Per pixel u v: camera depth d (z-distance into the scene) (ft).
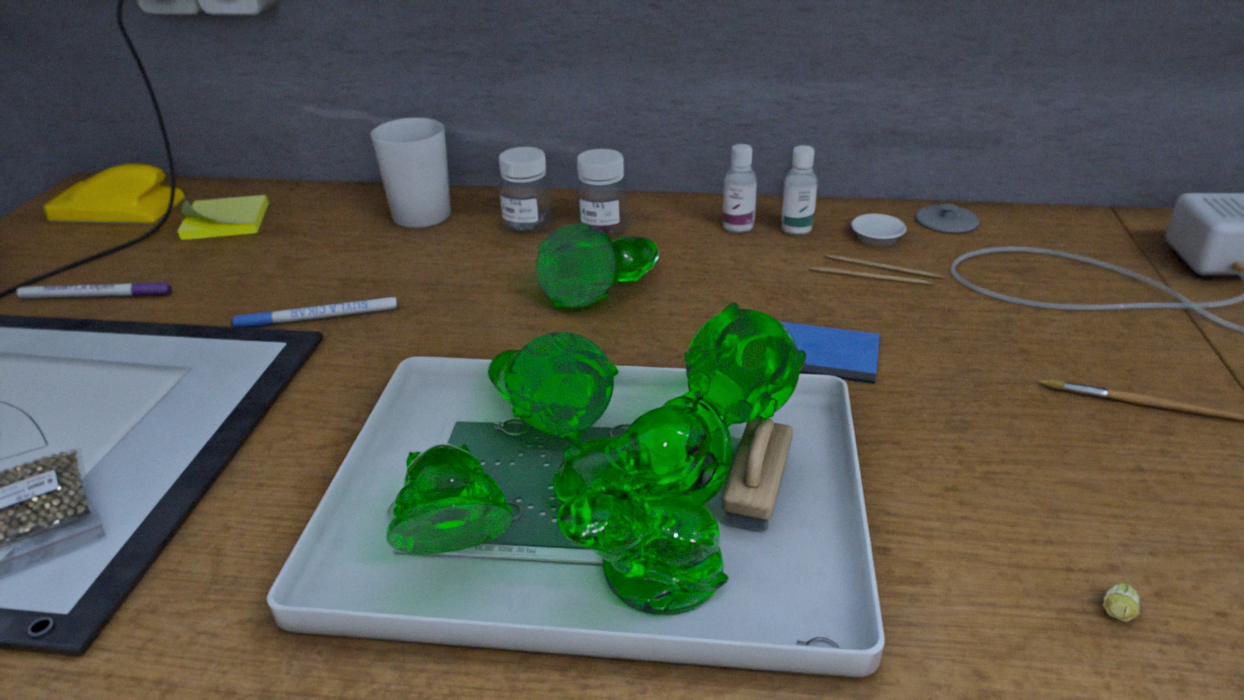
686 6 2.953
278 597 1.681
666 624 1.663
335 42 3.176
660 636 1.557
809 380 2.195
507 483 1.969
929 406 2.206
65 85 3.406
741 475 1.867
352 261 2.909
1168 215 3.051
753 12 2.936
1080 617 1.667
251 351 2.432
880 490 1.962
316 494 1.993
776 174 3.237
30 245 3.059
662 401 2.231
